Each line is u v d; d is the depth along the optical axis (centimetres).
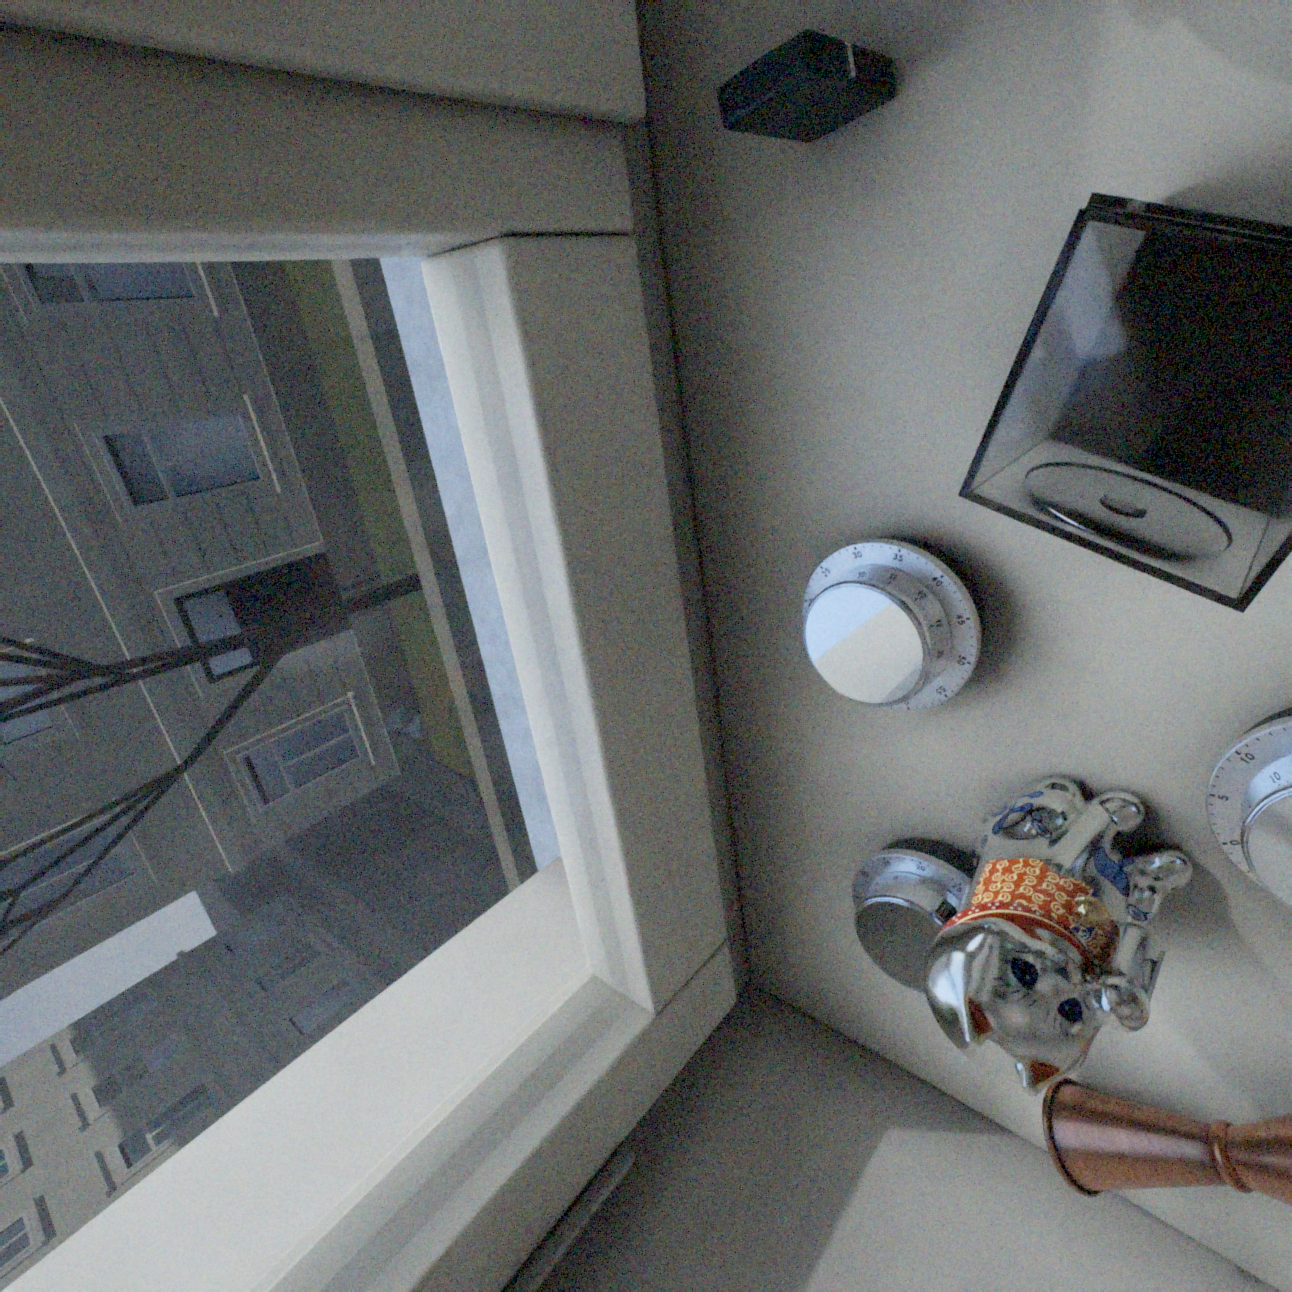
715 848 42.2
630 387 30.8
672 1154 42.9
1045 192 23.7
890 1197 39.6
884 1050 45.9
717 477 36.8
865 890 38.2
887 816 38.2
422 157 22.4
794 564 35.8
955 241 25.9
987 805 34.1
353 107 20.7
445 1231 32.1
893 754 36.4
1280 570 23.6
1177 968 31.2
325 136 20.3
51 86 16.2
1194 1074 32.6
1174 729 27.5
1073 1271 36.0
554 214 26.4
